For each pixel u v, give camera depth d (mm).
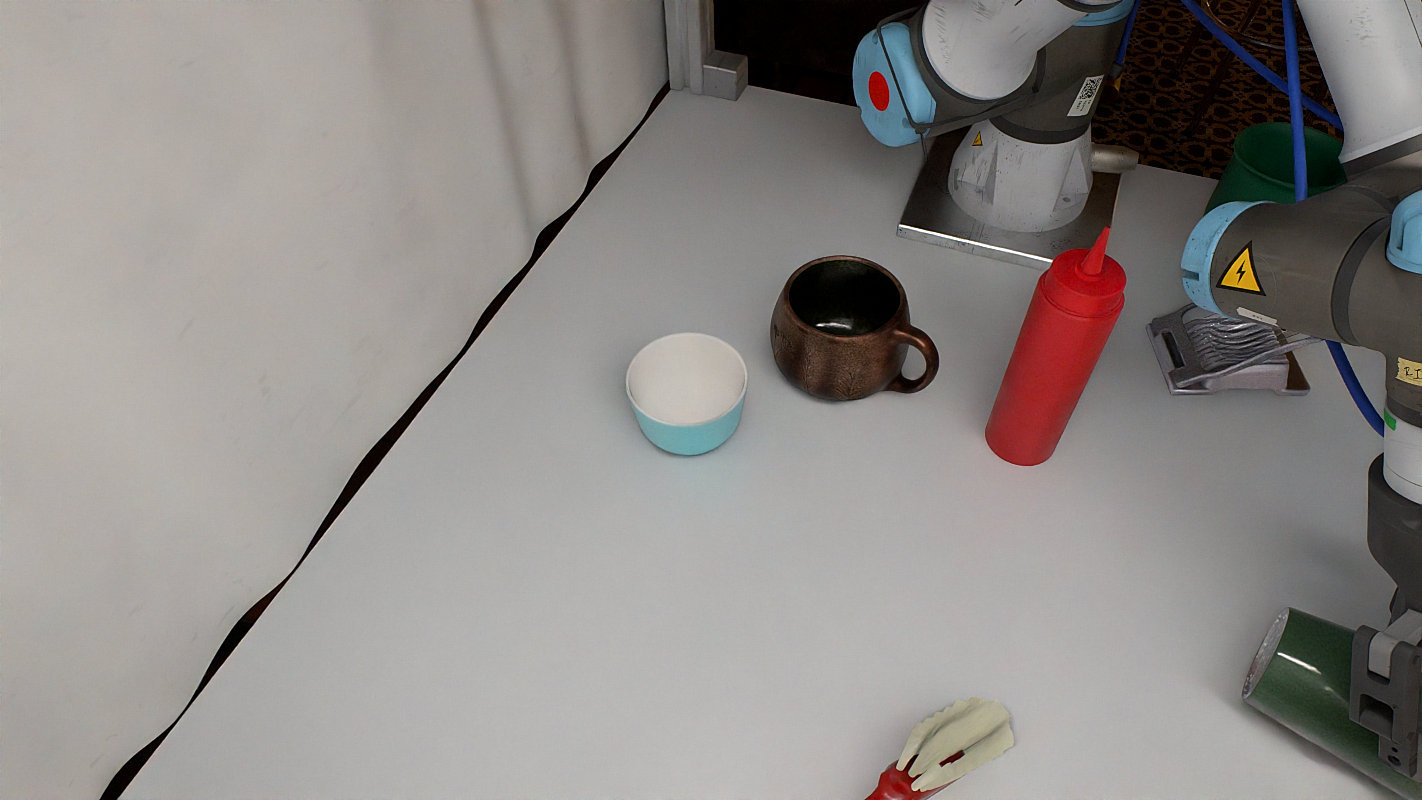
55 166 395
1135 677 558
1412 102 462
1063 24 551
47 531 443
